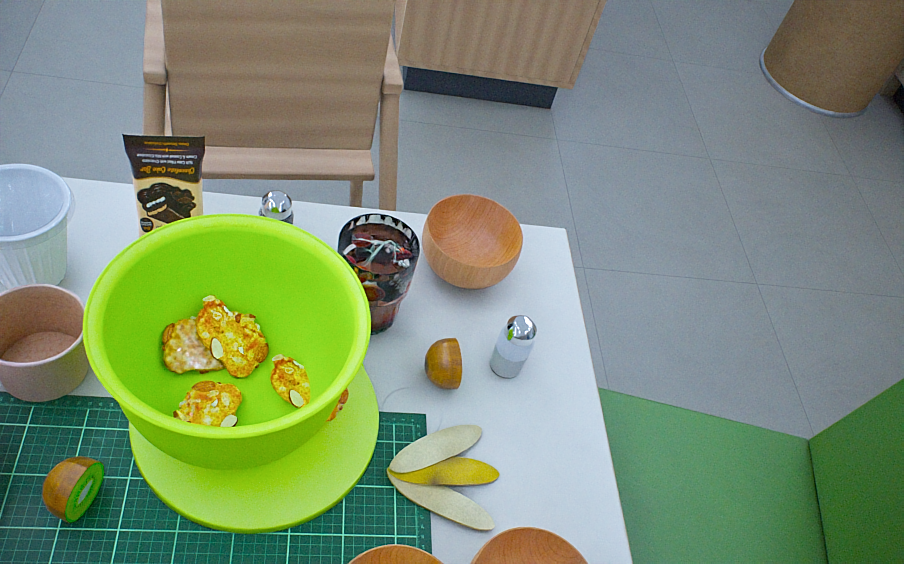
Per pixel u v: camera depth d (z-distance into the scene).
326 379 0.807
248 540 0.738
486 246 1.009
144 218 0.855
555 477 0.847
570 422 0.894
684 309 2.079
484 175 2.241
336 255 0.765
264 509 0.748
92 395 0.798
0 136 1.965
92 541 0.710
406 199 2.119
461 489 0.817
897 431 1.126
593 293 2.048
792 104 2.799
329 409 0.721
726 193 2.414
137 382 0.764
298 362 0.838
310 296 0.813
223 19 1.050
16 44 2.179
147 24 1.144
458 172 2.226
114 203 0.953
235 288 0.826
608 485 0.855
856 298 2.242
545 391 0.913
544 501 0.827
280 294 0.829
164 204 0.846
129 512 0.732
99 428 0.775
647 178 2.381
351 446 0.806
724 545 1.154
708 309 2.097
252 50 1.094
